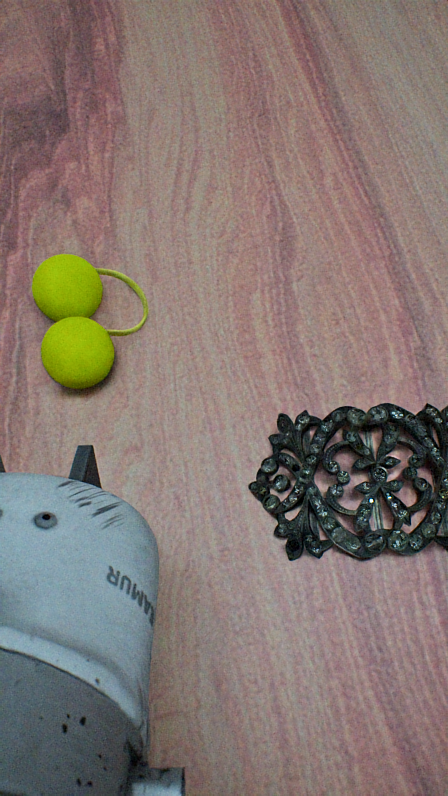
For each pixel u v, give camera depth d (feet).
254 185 0.999
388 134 1.019
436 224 0.948
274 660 0.736
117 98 1.089
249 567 0.778
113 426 0.860
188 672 0.738
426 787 0.680
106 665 0.378
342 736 0.702
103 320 0.925
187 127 1.054
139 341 0.907
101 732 0.344
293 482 0.814
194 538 0.796
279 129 1.038
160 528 0.803
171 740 0.712
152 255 0.962
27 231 0.995
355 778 0.687
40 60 1.136
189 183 1.009
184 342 0.902
